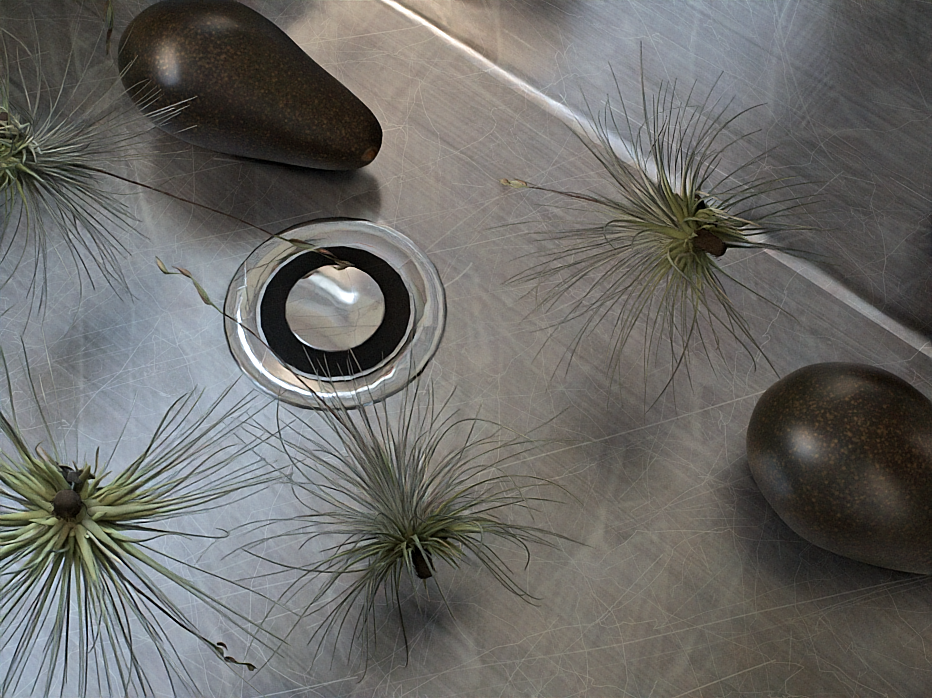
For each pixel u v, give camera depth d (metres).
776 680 0.440
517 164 0.544
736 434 0.485
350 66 0.568
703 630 0.448
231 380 0.492
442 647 0.443
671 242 0.411
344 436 0.481
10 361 0.494
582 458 0.479
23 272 0.513
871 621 0.451
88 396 0.487
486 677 0.439
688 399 0.491
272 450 0.478
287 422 0.484
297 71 0.503
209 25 0.494
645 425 0.486
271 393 0.488
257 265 0.515
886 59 0.422
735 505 0.471
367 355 0.498
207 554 0.458
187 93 0.493
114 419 0.483
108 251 0.519
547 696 0.436
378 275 0.515
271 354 0.497
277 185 0.536
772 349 0.503
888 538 0.424
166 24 0.495
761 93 0.472
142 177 0.537
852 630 0.449
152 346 0.498
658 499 0.471
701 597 0.454
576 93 0.545
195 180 0.537
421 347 0.499
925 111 0.427
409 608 0.450
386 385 0.490
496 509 0.468
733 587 0.456
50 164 0.460
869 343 0.505
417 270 0.516
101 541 0.300
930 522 0.422
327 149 0.509
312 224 0.525
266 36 0.503
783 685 0.439
